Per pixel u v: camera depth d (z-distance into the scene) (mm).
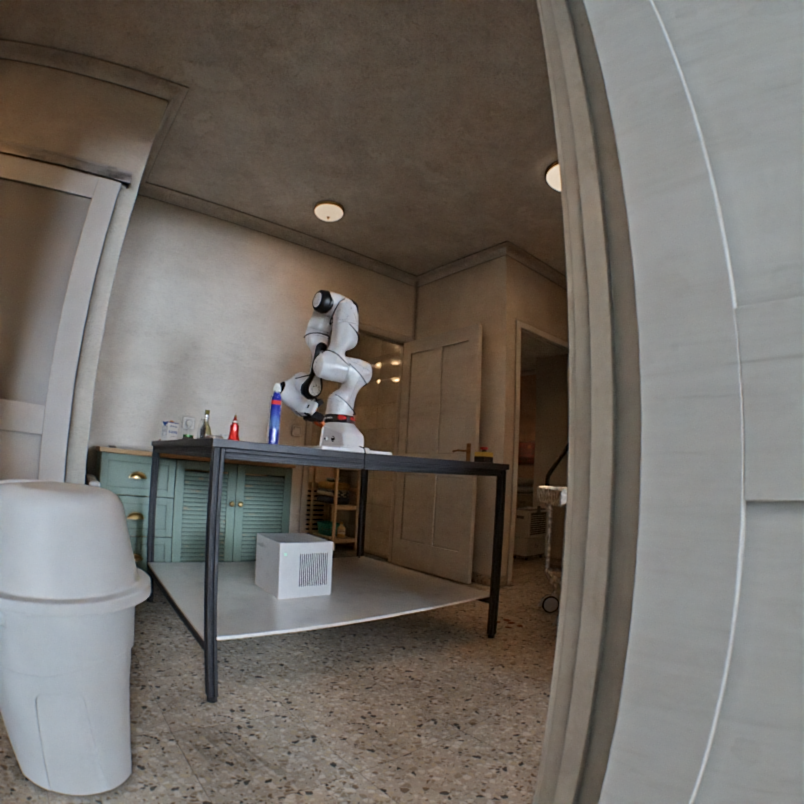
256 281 3425
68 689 710
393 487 4243
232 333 3282
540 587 3319
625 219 522
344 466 1729
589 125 558
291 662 1751
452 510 3624
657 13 441
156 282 2921
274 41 1709
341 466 1720
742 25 354
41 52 1436
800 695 275
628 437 495
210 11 1484
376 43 1744
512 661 1887
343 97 2110
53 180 1570
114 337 2723
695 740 330
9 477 1453
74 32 1399
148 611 2084
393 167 2726
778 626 312
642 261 457
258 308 3427
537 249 3683
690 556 381
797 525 318
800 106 318
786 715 279
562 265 3928
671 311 427
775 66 332
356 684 1603
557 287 4170
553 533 4642
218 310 3217
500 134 2340
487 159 2581
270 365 3469
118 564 871
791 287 342
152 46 1629
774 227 355
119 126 1797
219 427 3177
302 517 3537
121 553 894
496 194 2950
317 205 3171
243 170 2752
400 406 4267
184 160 2597
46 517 751
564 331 4181
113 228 1808
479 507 3560
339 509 4593
